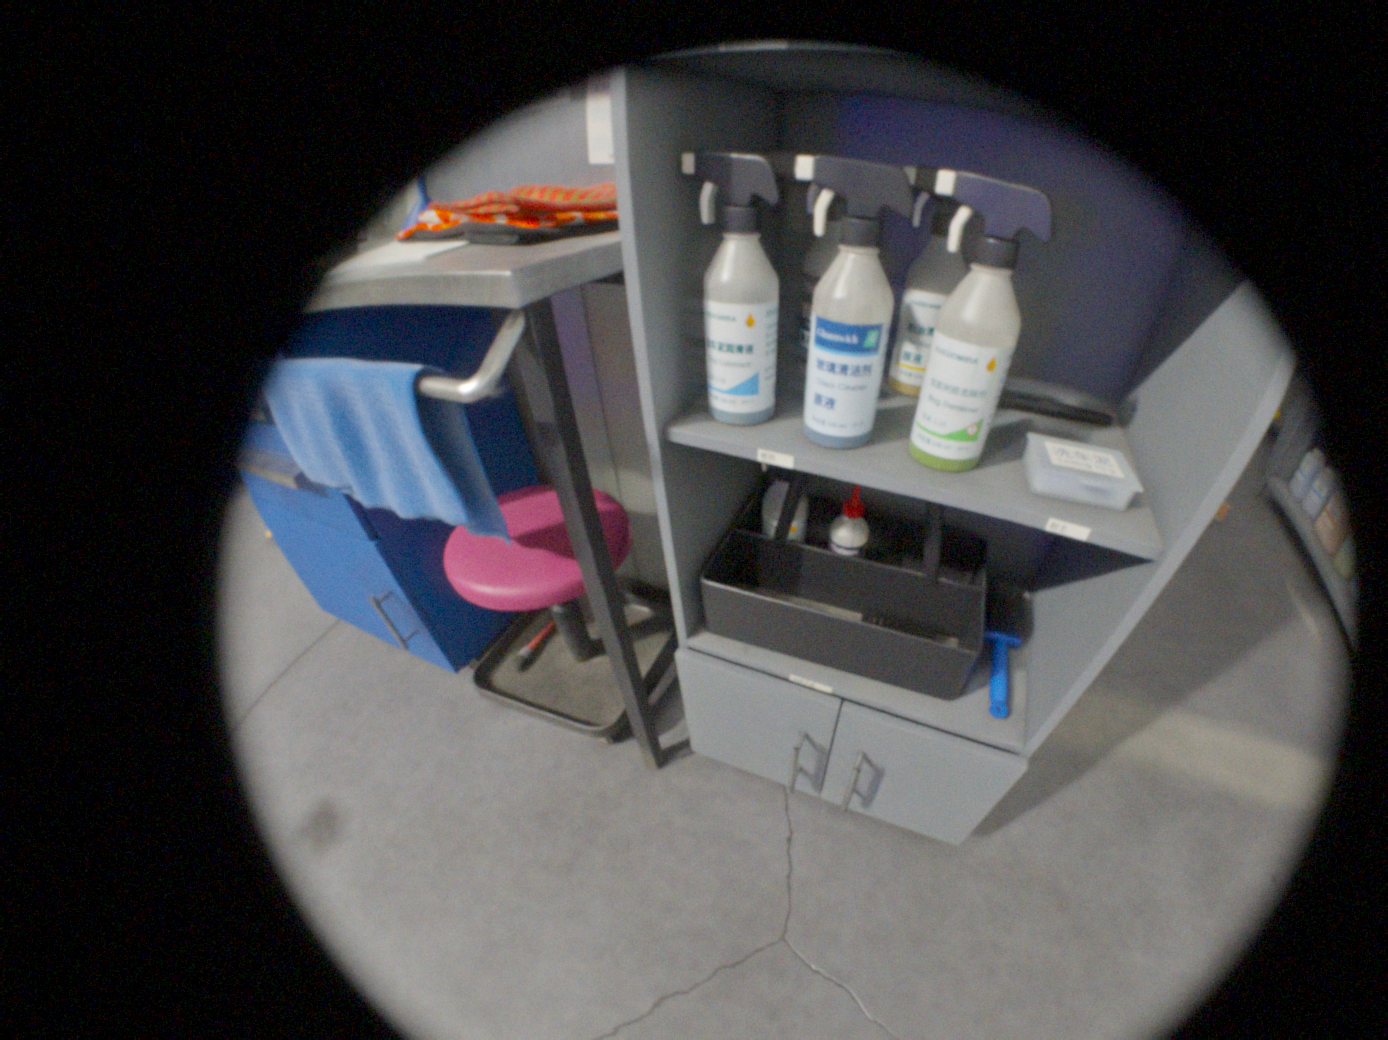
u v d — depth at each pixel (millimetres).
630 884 847
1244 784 1017
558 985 725
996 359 392
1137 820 962
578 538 582
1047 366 616
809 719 729
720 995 736
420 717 1047
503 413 959
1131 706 1167
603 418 997
